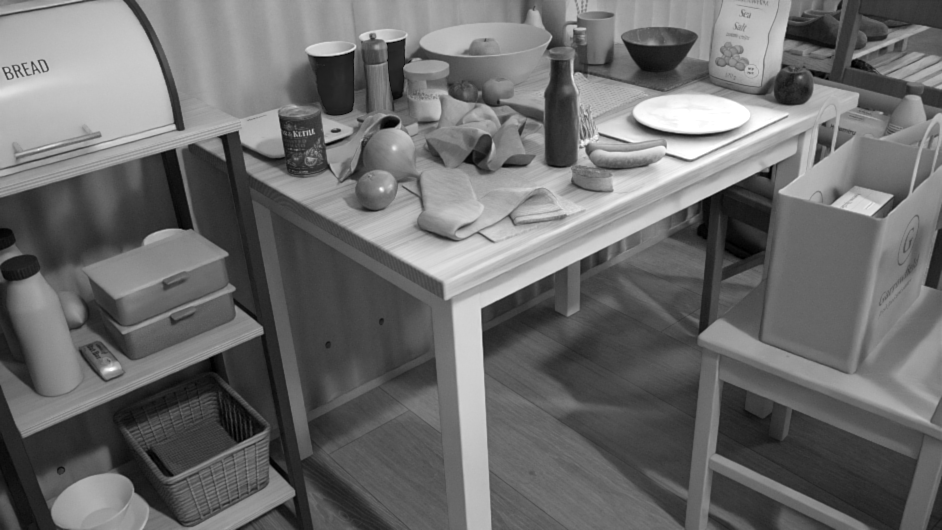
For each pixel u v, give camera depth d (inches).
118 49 46.86
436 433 77.06
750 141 55.55
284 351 69.13
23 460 49.49
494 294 47.47
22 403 50.96
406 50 72.96
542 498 69.34
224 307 57.09
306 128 52.28
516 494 69.88
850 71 81.42
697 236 108.06
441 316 46.09
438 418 78.91
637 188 49.91
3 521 63.38
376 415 79.73
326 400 80.15
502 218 46.29
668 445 74.17
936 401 50.11
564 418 78.03
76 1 47.67
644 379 82.58
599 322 91.77
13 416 49.90
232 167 51.79
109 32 46.97
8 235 51.55
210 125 50.15
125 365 53.95
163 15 58.81
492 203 47.48
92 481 62.47
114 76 46.57
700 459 61.74
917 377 52.18
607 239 52.59
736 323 58.33
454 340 45.98
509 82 63.89
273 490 64.32
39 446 63.41
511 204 46.87
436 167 52.65
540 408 79.46
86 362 54.46
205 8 60.50
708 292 84.69
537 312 94.13
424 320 84.97
